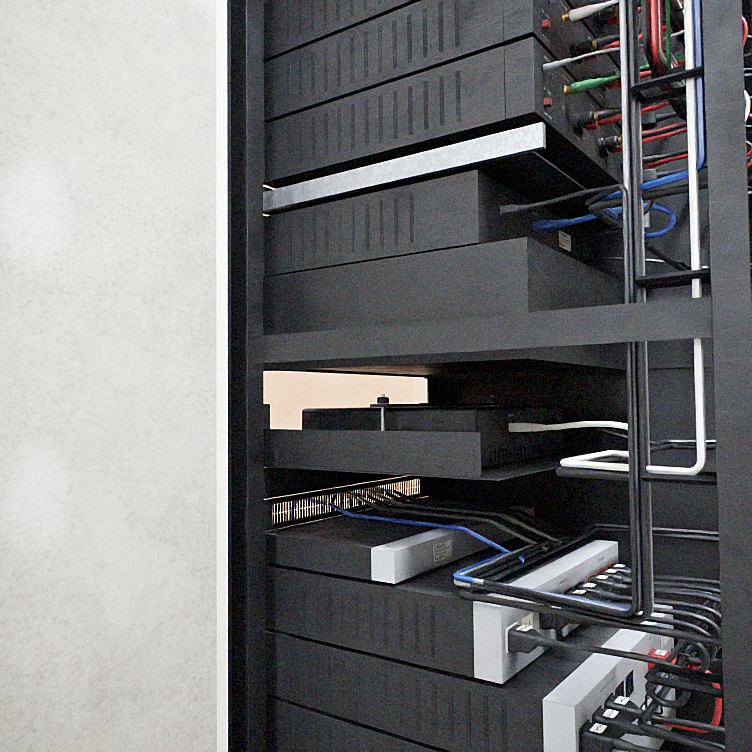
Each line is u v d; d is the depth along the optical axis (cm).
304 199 95.1
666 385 115.2
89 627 72.1
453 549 97.6
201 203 86.1
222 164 89.2
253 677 94.8
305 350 86.5
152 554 78.7
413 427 92.4
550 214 98.7
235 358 93.4
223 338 88.4
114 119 76.5
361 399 171.7
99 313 74.2
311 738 92.3
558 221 91.6
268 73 100.4
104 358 74.6
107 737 73.4
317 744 91.7
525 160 81.1
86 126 73.7
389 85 88.1
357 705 88.2
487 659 78.2
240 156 93.9
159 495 79.7
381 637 86.4
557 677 80.2
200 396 85.0
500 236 85.1
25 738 66.4
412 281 84.7
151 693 77.9
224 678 86.7
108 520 74.3
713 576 110.3
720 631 83.2
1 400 65.6
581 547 108.4
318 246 94.1
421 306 83.9
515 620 80.3
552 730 73.7
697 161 62.1
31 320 68.2
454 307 81.3
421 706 82.9
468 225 81.1
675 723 76.7
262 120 99.8
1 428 65.5
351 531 99.3
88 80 74.1
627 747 71.3
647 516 65.0
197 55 86.4
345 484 113.5
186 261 83.9
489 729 77.8
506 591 74.8
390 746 85.2
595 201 70.6
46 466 69.0
